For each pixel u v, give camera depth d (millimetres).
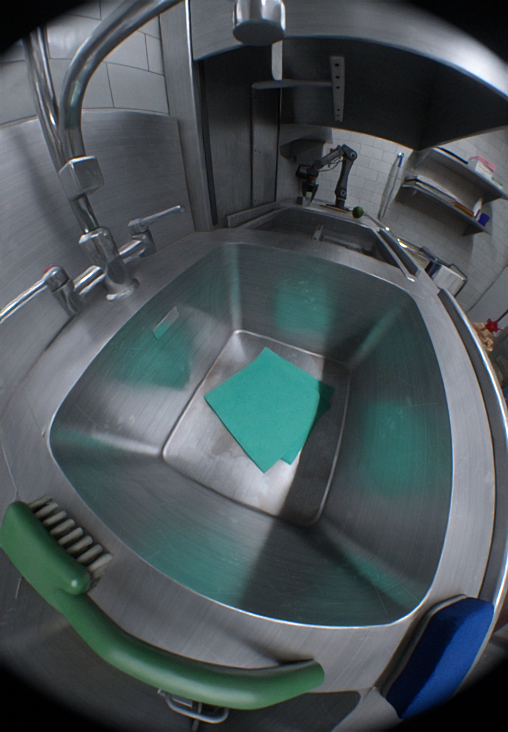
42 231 96
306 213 641
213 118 159
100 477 118
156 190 220
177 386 331
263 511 264
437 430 111
